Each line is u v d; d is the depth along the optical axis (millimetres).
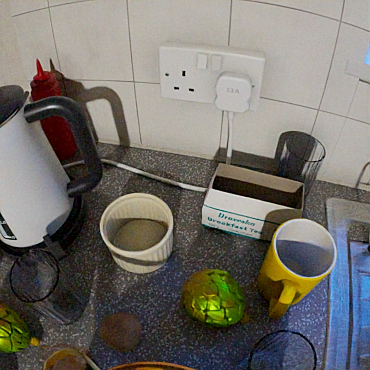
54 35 391
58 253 337
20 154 281
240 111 371
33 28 383
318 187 474
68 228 395
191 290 288
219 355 292
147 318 324
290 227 319
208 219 402
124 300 340
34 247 355
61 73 450
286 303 259
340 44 306
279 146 465
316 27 301
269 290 318
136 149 536
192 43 361
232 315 282
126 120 503
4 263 361
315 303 332
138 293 347
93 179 376
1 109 249
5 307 265
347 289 339
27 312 313
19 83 495
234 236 408
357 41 293
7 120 251
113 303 336
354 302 330
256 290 351
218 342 304
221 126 466
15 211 306
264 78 382
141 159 517
